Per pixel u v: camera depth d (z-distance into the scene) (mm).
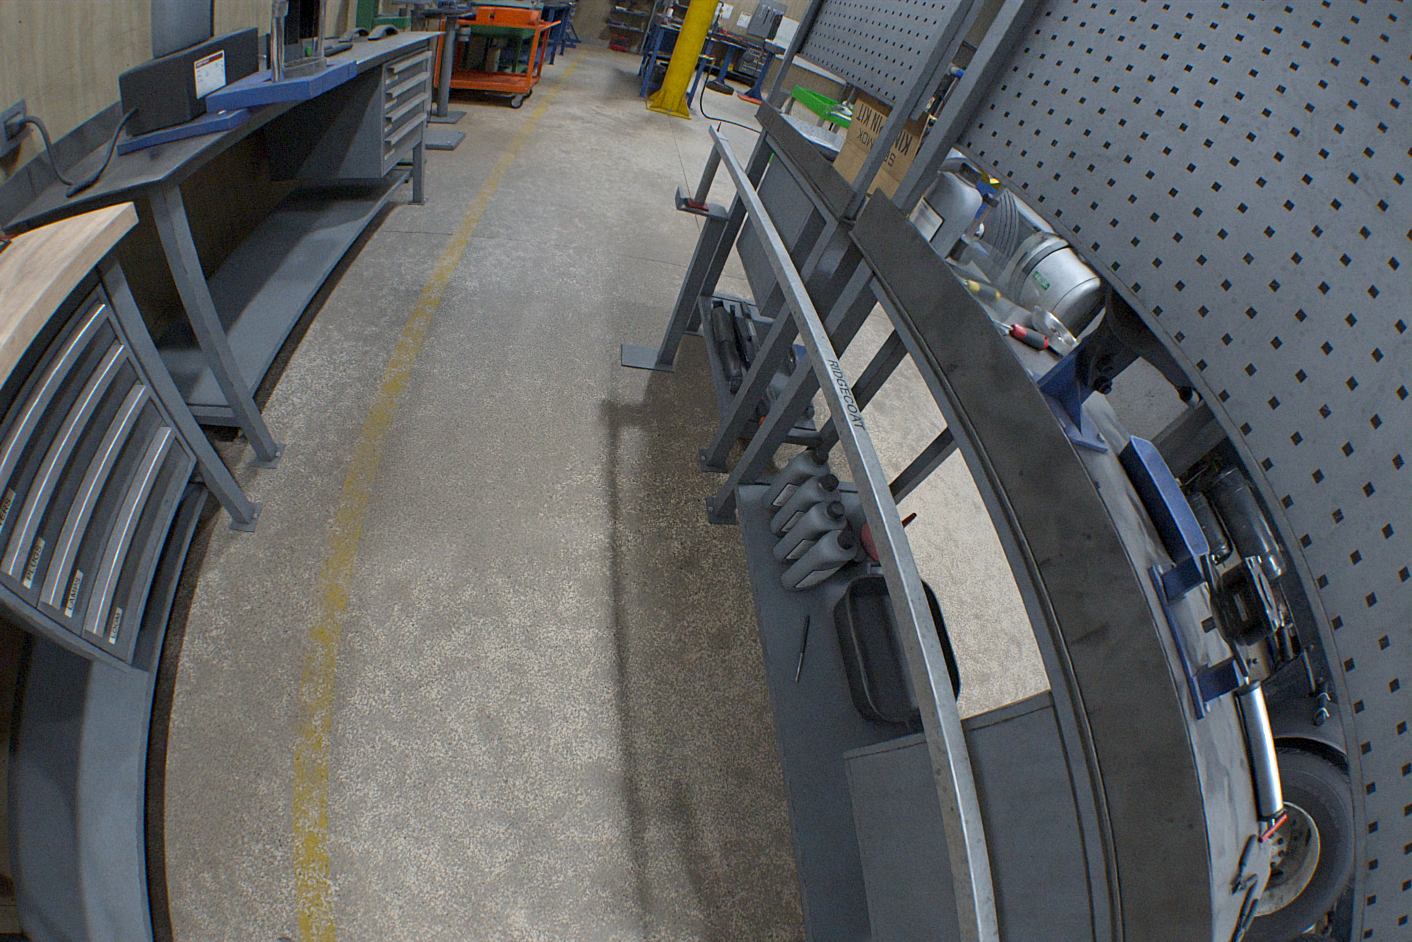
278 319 1110
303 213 1422
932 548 1691
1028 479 458
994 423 508
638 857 871
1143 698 292
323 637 897
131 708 459
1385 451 108
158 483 567
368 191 1621
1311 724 725
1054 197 434
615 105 3892
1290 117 120
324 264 1297
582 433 1483
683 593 1289
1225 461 1700
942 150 578
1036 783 440
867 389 1335
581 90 4032
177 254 510
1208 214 250
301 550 981
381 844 700
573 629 1138
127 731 429
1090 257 388
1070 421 659
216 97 440
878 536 470
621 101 4056
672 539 1373
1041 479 441
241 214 1217
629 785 964
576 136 3036
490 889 730
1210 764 359
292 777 694
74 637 300
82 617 328
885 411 2082
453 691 955
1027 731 475
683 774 1015
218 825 538
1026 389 463
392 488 1170
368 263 1624
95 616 352
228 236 1180
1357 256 105
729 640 1251
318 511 1053
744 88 7045
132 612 468
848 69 860
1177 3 172
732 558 1400
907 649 410
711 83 5849
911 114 661
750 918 839
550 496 1325
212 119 450
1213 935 124
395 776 799
